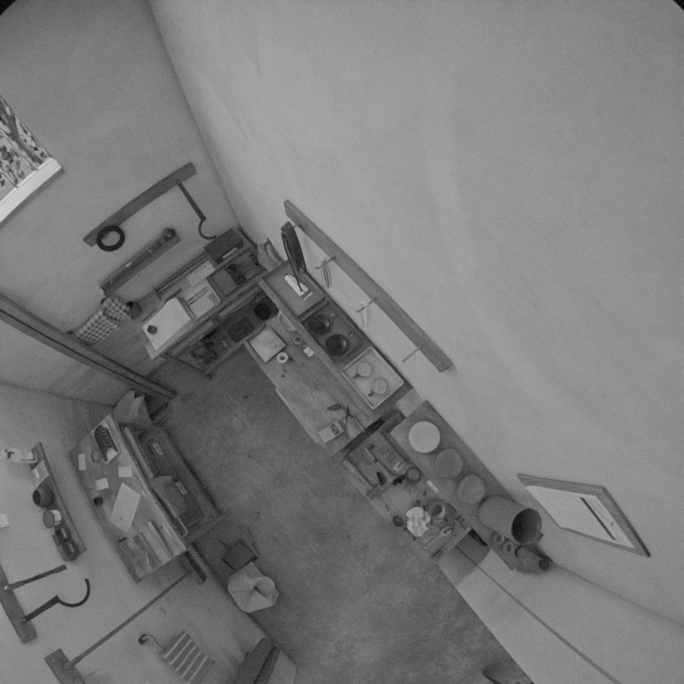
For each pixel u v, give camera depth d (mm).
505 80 204
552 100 185
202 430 2276
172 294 1692
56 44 446
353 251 777
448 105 276
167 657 914
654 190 162
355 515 2089
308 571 1939
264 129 669
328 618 1809
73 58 528
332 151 526
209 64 606
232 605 1754
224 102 724
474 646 1688
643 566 430
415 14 206
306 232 909
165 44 701
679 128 113
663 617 411
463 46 205
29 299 1073
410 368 1018
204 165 1330
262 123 652
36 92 521
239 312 2353
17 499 894
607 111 153
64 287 1211
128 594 1113
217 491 2123
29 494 982
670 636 347
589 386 372
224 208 1673
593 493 480
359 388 1126
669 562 342
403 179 436
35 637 519
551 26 133
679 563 315
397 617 1810
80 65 565
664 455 288
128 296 1625
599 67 131
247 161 937
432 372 877
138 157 1039
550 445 556
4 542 690
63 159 786
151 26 618
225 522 2045
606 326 293
